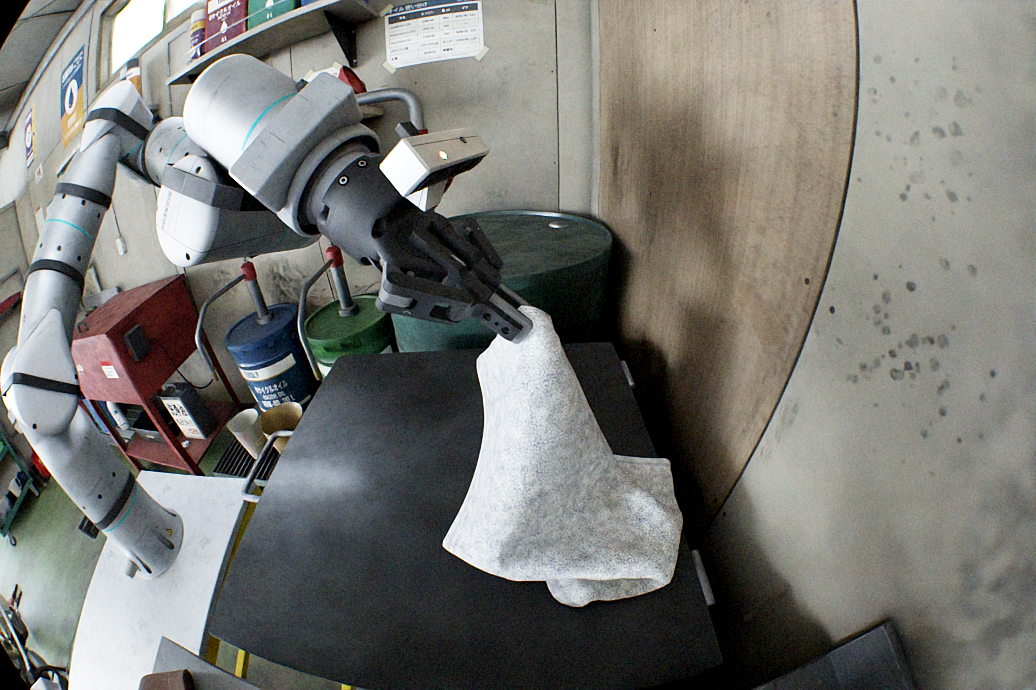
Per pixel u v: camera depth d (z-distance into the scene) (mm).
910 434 140
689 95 386
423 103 898
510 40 810
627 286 791
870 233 168
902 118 113
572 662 218
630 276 762
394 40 772
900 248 144
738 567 333
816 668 142
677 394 542
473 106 918
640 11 459
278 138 166
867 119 142
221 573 344
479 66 850
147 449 1014
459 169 214
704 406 450
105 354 648
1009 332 67
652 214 595
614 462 363
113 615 180
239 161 160
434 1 715
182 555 339
